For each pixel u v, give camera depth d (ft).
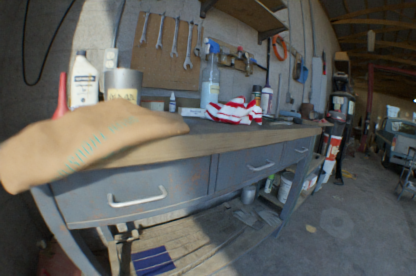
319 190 5.076
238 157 1.241
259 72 3.377
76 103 1.151
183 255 1.945
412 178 4.125
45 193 0.449
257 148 1.372
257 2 1.821
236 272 2.116
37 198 0.413
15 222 0.636
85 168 0.492
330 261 1.881
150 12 1.633
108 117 0.573
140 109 0.732
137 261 1.638
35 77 0.997
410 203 2.165
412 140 3.759
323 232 2.847
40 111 1.174
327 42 6.879
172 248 2.057
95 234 1.974
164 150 0.697
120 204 0.645
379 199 3.498
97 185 0.653
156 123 0.616
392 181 4.653
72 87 1.087
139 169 0.785
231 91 3.016
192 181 1.024
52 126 0.431
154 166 0.835
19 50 0.654
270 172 1.666
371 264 1.193
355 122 23.605
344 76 5.114
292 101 4.201
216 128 1.009
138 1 1.462
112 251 1.677
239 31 2.732
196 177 1.036
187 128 0.721
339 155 5.899
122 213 0.769
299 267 2.001
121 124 0.542
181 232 2.459
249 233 2.514
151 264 1.651
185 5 1.952
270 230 2.559
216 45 1.967
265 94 3.002
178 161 0.921
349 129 5.507
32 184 0.279
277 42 3.507
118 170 0.713
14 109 0.851
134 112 0.676
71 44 1.211
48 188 0.463
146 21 1.602
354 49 10.449
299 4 4.022
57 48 1.094
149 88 2.097
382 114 17.371
